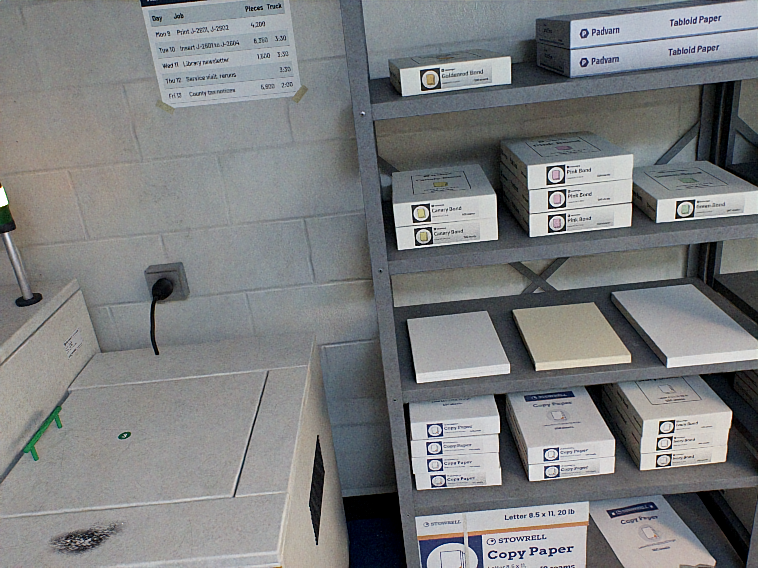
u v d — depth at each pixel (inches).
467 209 52.70
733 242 71.34
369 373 77.58
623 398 65.86
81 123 65.56
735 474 61.75
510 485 63.67
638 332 61.89
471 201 52.42
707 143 66.37
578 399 68.76
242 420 53.91
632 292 67.91
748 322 61.62
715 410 61.36
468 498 62.65
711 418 61.16
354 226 70.20
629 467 64.20
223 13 61.56
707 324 60.14
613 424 69.94
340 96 64.74
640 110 65.57
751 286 68.41
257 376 60.31
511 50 63.16
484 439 61.68
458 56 52.83
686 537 71.44
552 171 51.56
